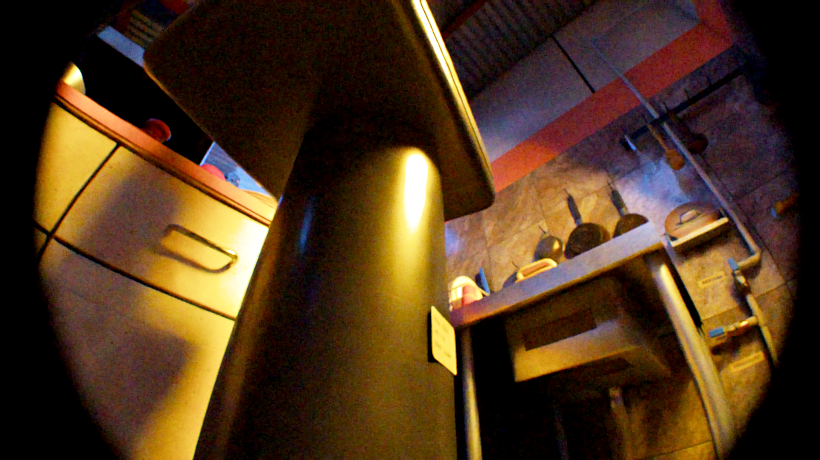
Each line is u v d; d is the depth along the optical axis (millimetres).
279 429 143
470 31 2548
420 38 272
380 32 265
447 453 174
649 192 1351
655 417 968
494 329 1062
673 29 1698
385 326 186
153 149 525
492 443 1317
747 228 1013
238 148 349
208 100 306
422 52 279
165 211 510
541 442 1185
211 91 299
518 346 910
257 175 377
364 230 222
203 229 546
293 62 282
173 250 494
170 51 269
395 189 258
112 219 443
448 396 199
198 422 410
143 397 376
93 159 451
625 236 711
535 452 1181
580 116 1859
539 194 1797
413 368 181
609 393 938
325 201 238
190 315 471
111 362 365
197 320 475
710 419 476
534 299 813
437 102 311
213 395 174
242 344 181
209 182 581
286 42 269
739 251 1004
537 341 876
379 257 213
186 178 554
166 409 389
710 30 1451
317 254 207
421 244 242
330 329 175
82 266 387
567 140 1846
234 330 200
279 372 161
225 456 139
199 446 156
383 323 186
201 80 291
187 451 383
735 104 1215
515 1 2378
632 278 842
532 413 1267
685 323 579
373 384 164
